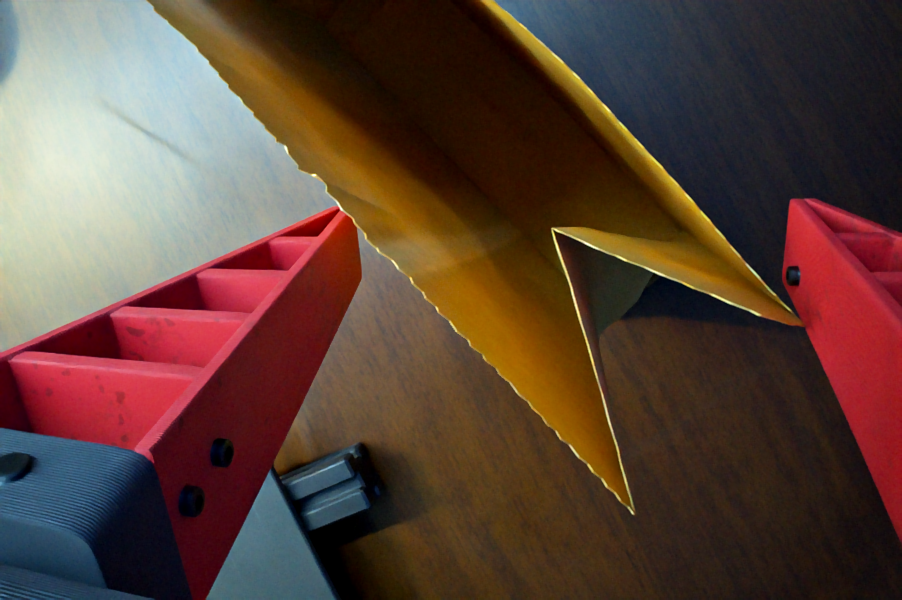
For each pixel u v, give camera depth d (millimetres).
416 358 396
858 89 313
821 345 101
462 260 187
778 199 328
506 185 377
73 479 70
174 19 146
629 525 354
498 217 343
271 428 103
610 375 358
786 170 326
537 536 371
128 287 464
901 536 71
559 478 367
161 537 74
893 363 76
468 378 385
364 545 407
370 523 406
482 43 381
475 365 384
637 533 352
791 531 324
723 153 337
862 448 84
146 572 71
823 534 318
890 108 307
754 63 331
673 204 224
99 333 108
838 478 316
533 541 372
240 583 397
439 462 391
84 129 476
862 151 313
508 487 377
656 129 349
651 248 188
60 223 484
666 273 108
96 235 473
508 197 376
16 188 498
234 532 91
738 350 335
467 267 183
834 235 101
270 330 103
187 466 80
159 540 74
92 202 474
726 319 337
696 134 342
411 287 397
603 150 358
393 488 401
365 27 401
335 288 132
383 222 143
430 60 391
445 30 388
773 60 328
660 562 347
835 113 317
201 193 444
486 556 381
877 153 310
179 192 450
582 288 143
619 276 285
